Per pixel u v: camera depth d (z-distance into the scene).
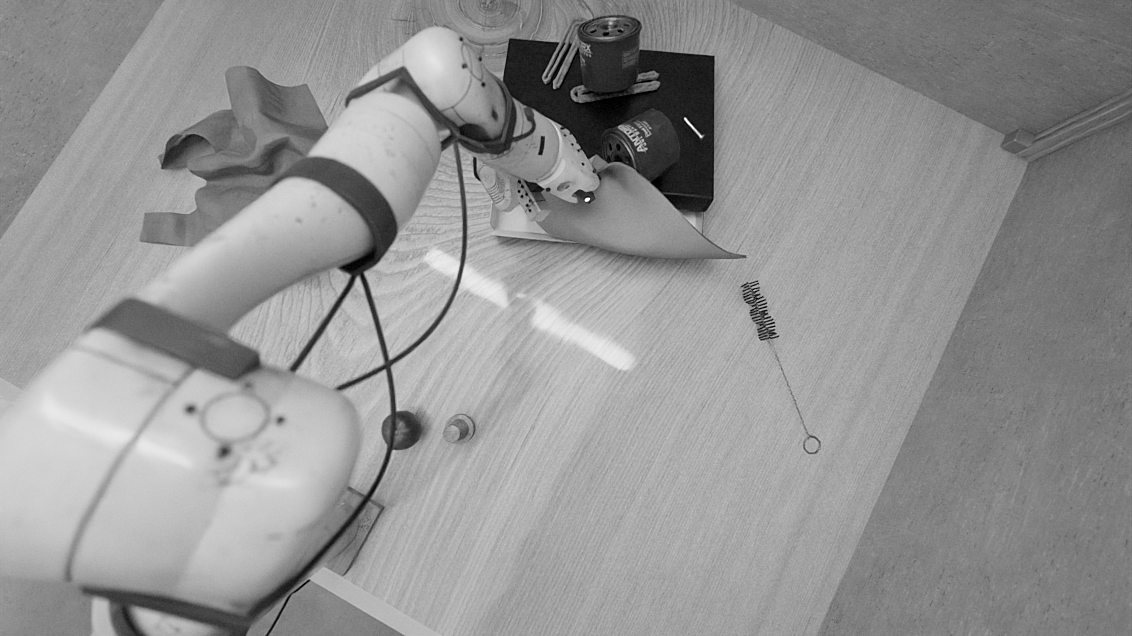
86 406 0.134
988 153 0.779
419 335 0.748
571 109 0.721
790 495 0.720
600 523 0.715
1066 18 0.593
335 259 0.244
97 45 0.758
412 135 0.280
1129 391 0.477
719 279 0.757
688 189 0.686
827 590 0.704
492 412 0.734
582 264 0.760
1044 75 0.668
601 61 0.652
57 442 0.128
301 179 0.227
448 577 0.707
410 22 0.807
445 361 0.743
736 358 0.743
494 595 0.704
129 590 0.162
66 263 0.761
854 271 0.758
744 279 0.757
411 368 0.742
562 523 0.716
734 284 0.756
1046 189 0.713
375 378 0.740
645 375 0.740
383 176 0.253
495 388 0.738
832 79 0.794
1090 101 0.669
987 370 0.649
